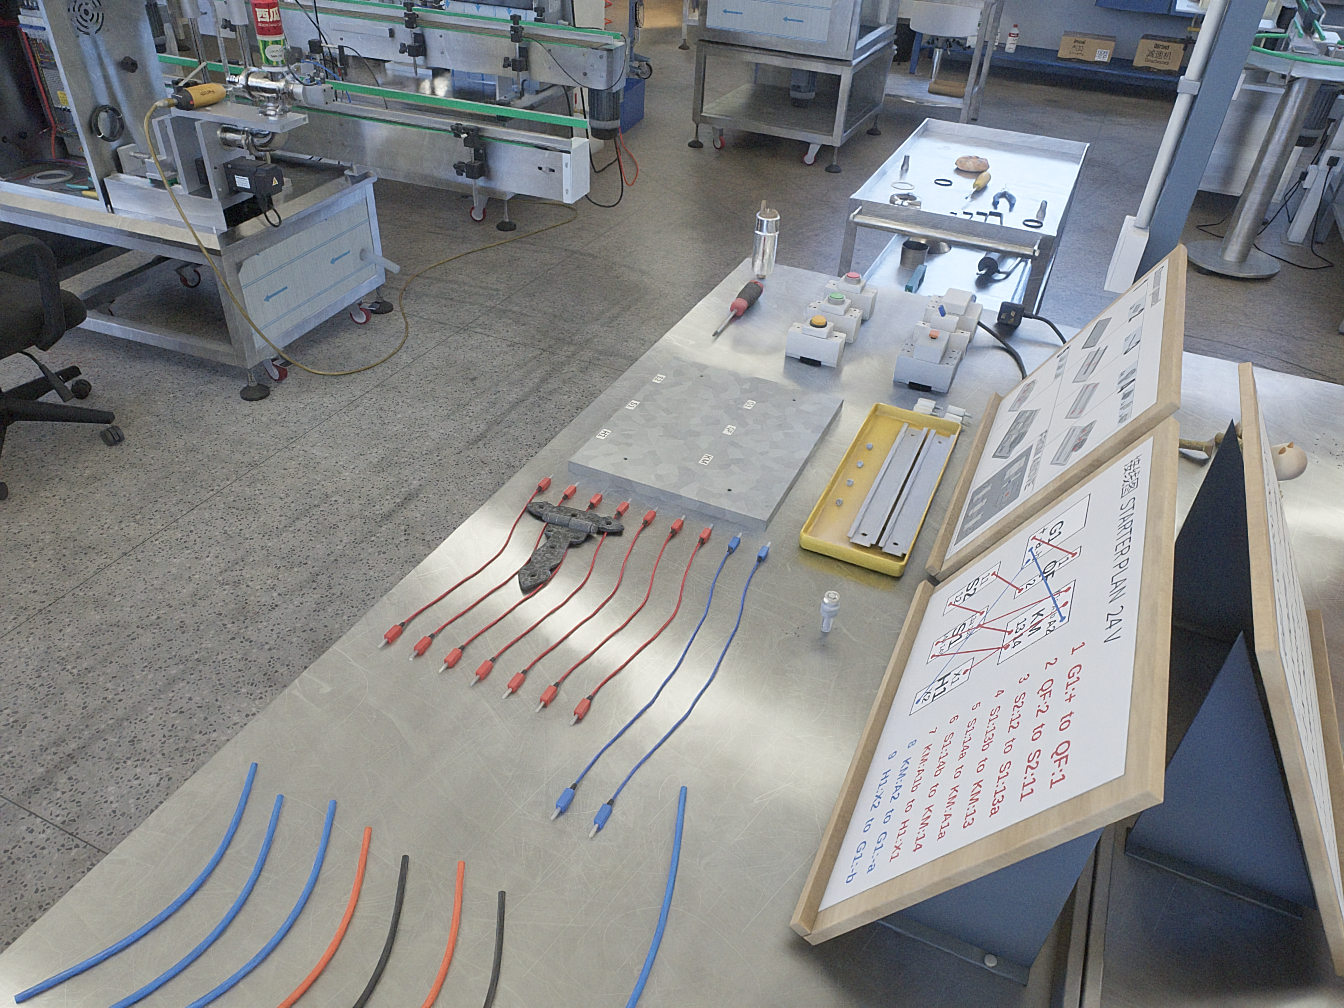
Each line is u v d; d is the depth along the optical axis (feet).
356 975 2.375
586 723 3.053
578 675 3.218
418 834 2.702
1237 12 3.854
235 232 9.082
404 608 3.441
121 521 8.160
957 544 3.688
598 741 2.997
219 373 10.250
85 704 6.550
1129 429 3.055
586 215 14.608
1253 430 2.818
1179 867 2.714
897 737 2.858
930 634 3.239
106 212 9.259
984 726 2.445
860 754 2.888
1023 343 5.413
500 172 9.877
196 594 7.477
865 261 13.633
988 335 5.475
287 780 2.827
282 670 6.882
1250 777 2.485
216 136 8.723
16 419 8.804
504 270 12.794
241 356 9.596
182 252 9.095
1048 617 2.580
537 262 13.062
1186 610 3.536
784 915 2.556
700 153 17.449
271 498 8.516
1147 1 20.872
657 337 11.409
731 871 2.654
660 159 17.049
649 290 12.489
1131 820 2.850
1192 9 15.586
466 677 3.187
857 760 2.870
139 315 11.253
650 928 2.509
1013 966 2.457
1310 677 3.018
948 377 4.845
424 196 14.956
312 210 9.919
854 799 2.774
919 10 20.356
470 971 2.396
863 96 18.831
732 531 3.892
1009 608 2.840
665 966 2.429
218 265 9.026
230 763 2.867
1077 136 19.589
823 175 16.737
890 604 3.578
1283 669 2.149
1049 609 2.610
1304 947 2.550
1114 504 2.739
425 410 9.835
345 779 2.840
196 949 2.389
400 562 7.896
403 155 10.177
